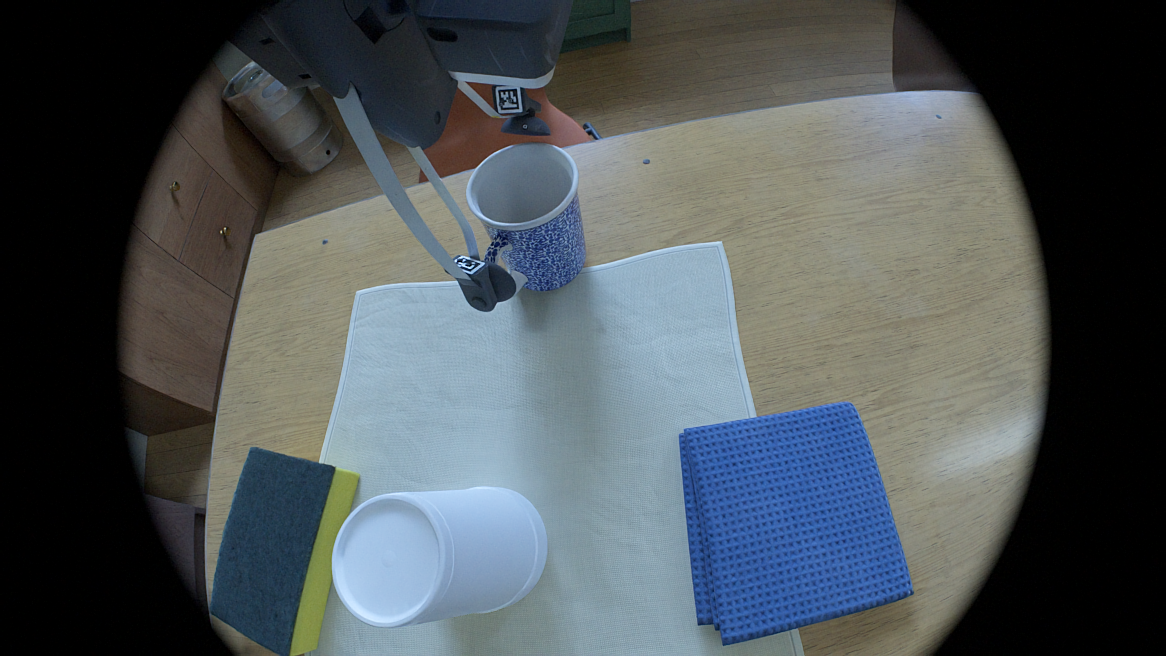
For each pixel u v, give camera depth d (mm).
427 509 178
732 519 278
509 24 115
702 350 347
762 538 270
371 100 153
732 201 411
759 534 272
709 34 1729
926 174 399
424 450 341
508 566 231
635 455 318
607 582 284
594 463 320
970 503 269
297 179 1659
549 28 121
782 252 379
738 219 401
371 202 478
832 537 264
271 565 277
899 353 325
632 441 323
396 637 282
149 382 930
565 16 135
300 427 365
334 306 419
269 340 413
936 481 280
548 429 335
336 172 1634
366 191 1552
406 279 421
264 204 1589
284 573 274
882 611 251
